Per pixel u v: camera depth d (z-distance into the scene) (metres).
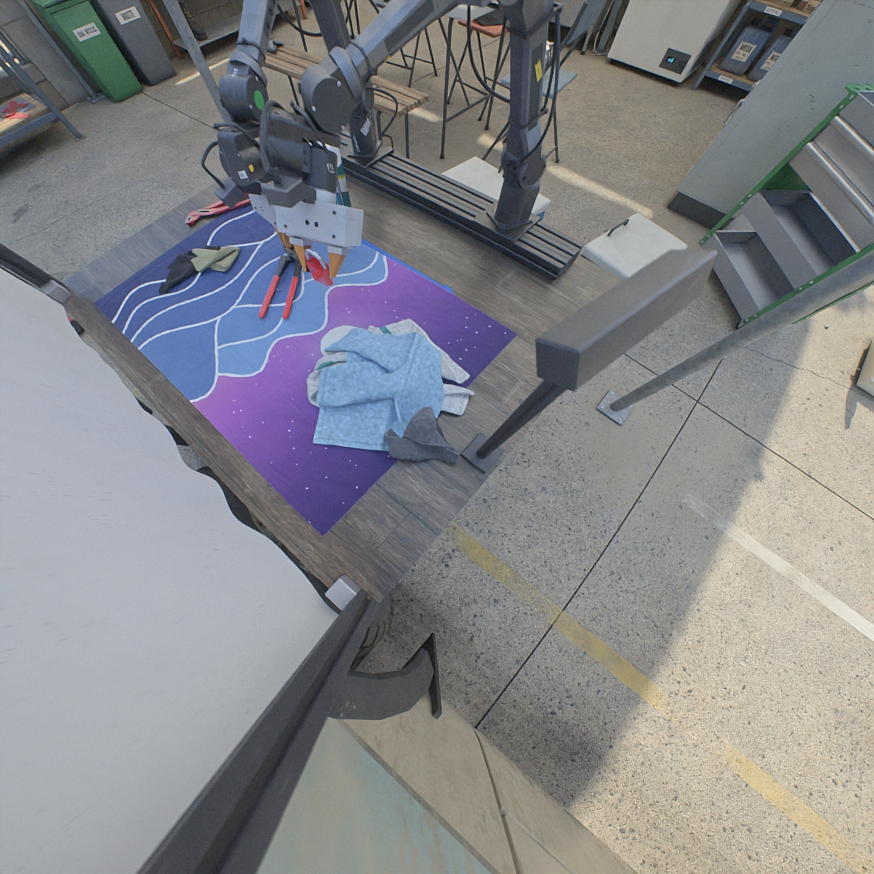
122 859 0.114
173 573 0.272
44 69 2.198
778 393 1.382
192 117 2.276
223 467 0.532
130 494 0.334
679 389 1.399
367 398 0.518
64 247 1.805
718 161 1.498
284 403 0.569
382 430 0.526
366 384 0.530
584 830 0.511
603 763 0.947
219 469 0.531
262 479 0.524
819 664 1.017
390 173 0.730
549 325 0.617
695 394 1.386
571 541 1.188
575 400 1.384
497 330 0.613
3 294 0.506
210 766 0.167
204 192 0.786
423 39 2.666
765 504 1.214
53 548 0.208
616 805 0.907
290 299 0.633
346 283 0.660
